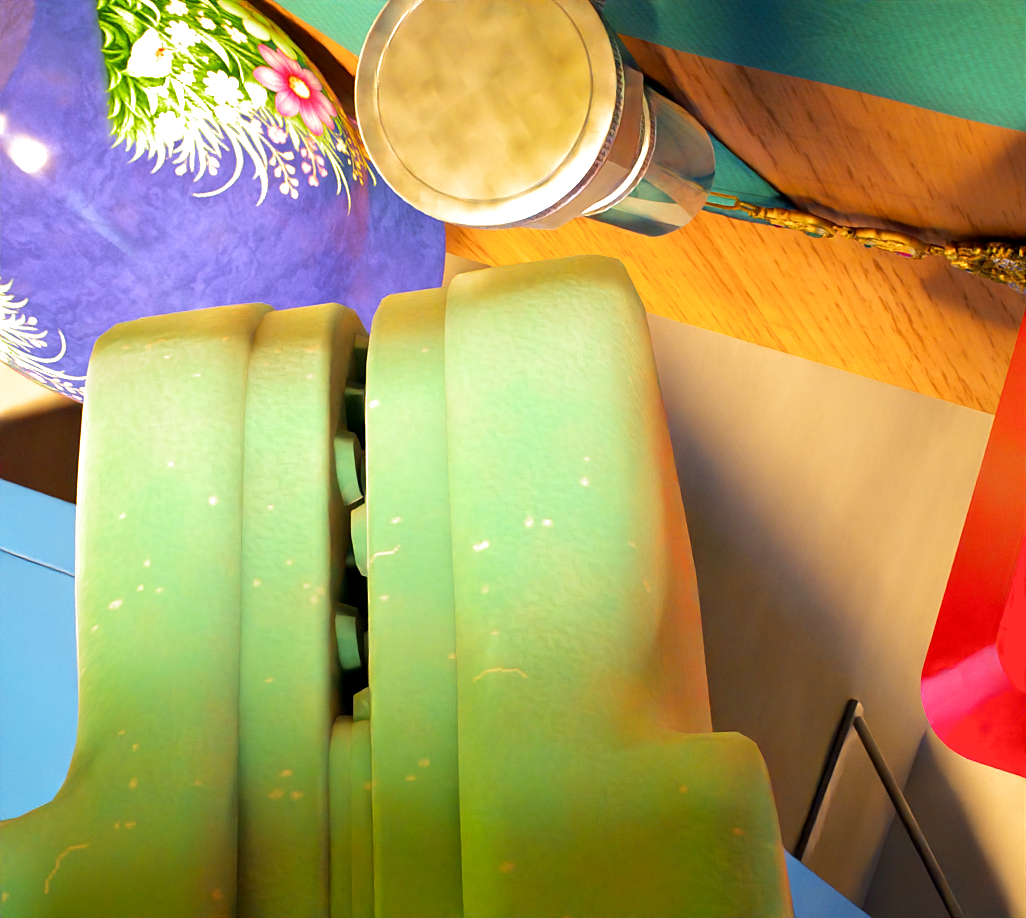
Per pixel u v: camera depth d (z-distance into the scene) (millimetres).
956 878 2126
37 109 622
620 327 117
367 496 113
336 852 104
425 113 520
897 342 768
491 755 104
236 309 122
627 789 102
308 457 114
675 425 1421
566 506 111
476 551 110
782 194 680
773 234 715
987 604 469
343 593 114
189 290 647
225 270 649
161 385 117
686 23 581
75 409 889
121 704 109
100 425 117
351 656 111
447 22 519
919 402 1856
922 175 628
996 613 460
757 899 99
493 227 521
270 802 105
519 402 113
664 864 100
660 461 118
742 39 580
